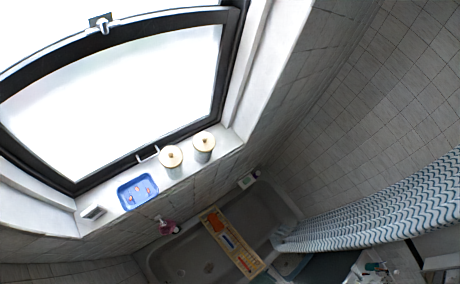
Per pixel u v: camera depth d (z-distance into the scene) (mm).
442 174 334
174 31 292
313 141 1121
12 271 161
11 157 188
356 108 770
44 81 185
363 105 729
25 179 221
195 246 1521
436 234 475
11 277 148
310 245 914
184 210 926
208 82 483
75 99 254
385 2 395
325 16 282
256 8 307
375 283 850
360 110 754
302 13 258
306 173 1307
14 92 144
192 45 347
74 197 416
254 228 1713
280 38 327
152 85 365
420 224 327
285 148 1391
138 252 1137
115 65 268
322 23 298
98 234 411
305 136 1162
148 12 249
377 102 657
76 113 275
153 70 335
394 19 406
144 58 299
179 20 270
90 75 245
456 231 356
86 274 475
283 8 281
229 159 667
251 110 529
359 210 758
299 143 1239
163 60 332
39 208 249
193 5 295
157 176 519
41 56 151
